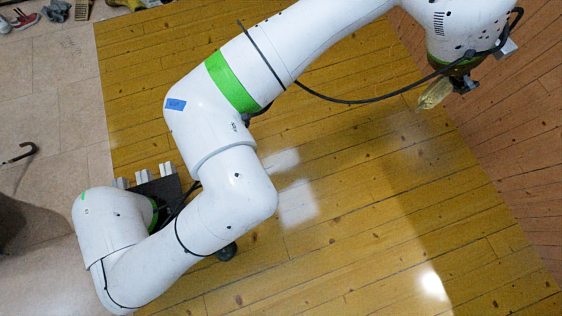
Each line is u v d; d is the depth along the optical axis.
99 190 0.571
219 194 0.350
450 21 0.313
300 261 0.782
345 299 0.747
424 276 0.765
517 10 0.377
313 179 0.867
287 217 0.826
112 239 0.530
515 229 0.808
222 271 0.775
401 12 1.001
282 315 0.735
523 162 0.732
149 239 0.468
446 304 0.741
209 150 0.354
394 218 0.822
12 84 1.929
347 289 0.756
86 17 2.116
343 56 1.035
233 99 0.381
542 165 0.685
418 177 0.866
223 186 0.349
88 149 1.749
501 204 0.834
